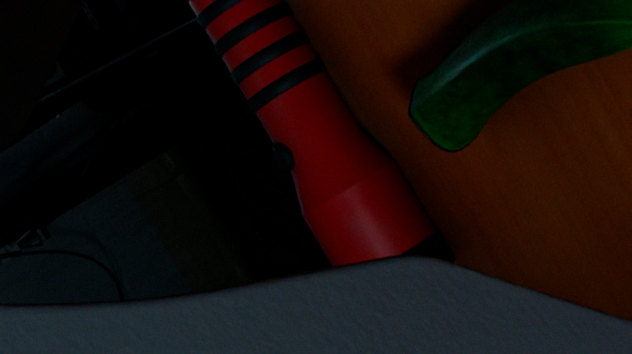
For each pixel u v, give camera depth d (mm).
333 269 78
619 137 412
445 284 84
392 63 491
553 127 435
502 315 85
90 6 2341
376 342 77
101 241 2907
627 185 420
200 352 69
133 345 67
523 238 483
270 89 510
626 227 432
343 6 498
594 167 429
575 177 440
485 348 82
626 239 435
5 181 2848
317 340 74
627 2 354
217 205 2956
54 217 2670
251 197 2798
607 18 356
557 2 374
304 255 2738
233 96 2233
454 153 490
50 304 66
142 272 2932
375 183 507
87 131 2918
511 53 393
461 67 417
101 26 2348
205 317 71
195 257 2975
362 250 506
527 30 382
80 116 2916
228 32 513
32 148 2874
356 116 532
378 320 78
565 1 371
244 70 513
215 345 70
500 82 408
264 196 2744
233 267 3002
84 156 2687
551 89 426
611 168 422
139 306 69
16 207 2492
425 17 460
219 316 71
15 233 2090
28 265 2848
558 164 443
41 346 64
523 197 469
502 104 425
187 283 2965
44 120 1920
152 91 2420
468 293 84
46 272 2860
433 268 84
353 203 505
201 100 2745
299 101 510
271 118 514
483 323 84
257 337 72
